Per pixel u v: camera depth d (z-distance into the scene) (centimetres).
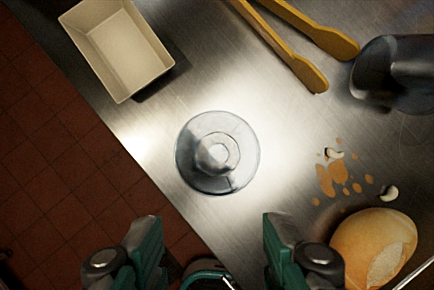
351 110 34.8
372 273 28.5
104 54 35.5
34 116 128.7
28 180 127.5
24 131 128.5
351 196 34.3
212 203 34.6
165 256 124.9
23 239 126.3
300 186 34.5
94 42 35.6
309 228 34.2
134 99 35.3
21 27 130.6
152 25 35.7
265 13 35.5
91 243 125.8
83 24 34.3
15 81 129.5
